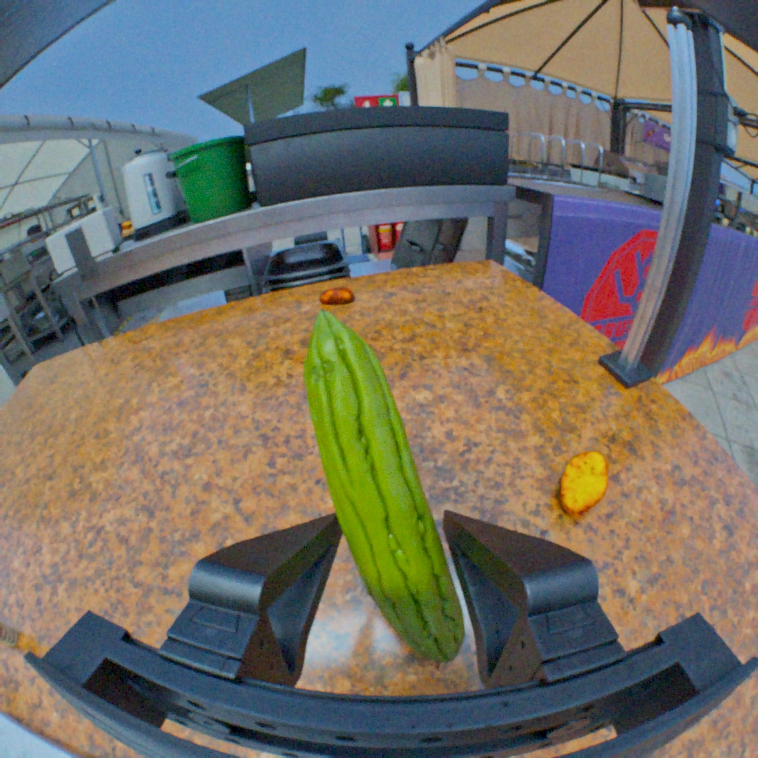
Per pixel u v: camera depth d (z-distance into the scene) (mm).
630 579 153
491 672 63
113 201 4792
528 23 1448
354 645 158
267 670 53
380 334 448
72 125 1368
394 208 652
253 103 4104
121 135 2167
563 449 261
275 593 65
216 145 498
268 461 288
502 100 2503
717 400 1056
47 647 113
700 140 426
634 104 2105
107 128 1875
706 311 939
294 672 68
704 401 1075
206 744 92
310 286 621
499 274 597
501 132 559
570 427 280
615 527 190
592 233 645
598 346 379
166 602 176
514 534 85
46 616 137
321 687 135
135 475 278
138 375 433
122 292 769
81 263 533
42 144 2388
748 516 141
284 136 511
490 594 86
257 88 3355
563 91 2357
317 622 172
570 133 2760
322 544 102
